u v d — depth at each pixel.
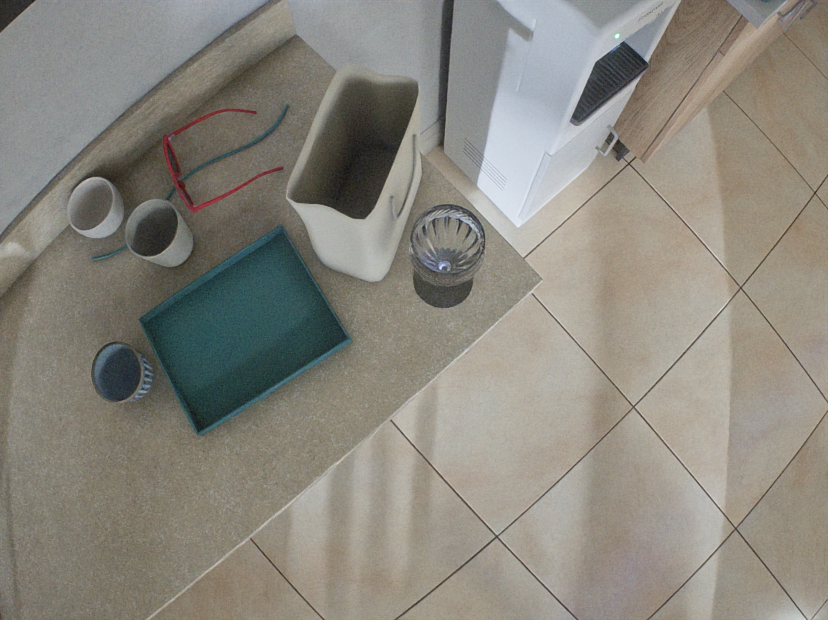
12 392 0.823
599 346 1.740
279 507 0.793
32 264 0.865
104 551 0.776
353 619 1.588
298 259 0.859
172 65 0.809
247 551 1.627
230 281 0.853
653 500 1.648
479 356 1.737
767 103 1.911
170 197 0.883
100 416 0.817
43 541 0.776
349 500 1.659
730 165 1.857
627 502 1.649
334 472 1.675
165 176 0.891
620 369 1.726
